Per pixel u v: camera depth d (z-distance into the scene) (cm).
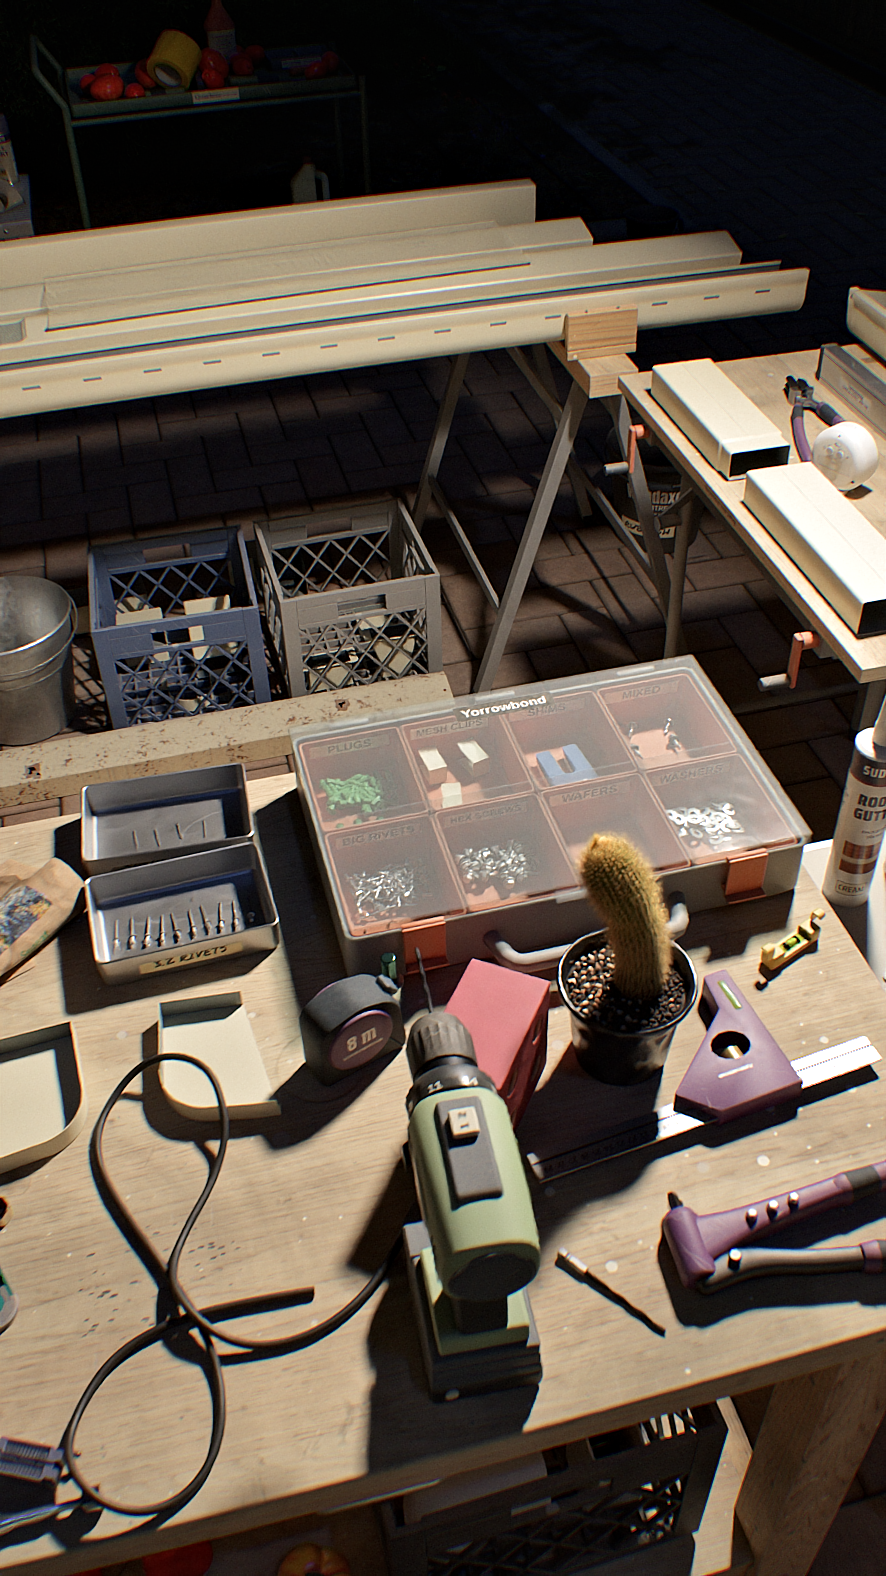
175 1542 85.1
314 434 381.6
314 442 377.8
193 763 270.8
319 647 277.6
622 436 252.4
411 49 688.9
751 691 288.2
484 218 284.1
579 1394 89.3
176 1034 112.7
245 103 373.8
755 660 296.3
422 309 240.0
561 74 671.1
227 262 258.3
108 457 375.2
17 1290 95.8
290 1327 93.4
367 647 281.3
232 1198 101.2
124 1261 97.4
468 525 342.2
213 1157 103.9
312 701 276.1
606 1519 131.0
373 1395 89.6
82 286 252.5
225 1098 107.8
